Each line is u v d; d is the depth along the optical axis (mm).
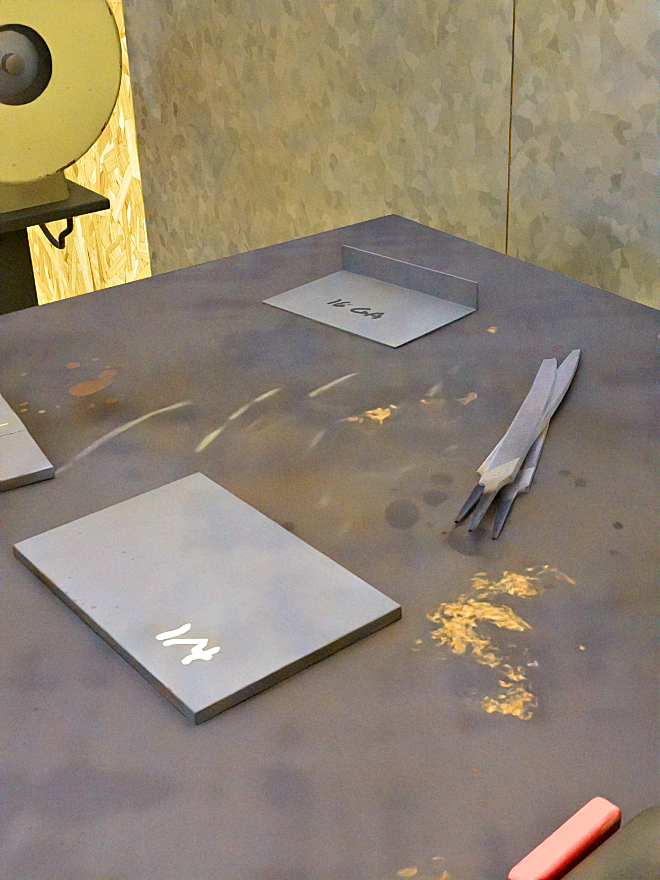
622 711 440
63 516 577
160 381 708
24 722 447
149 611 495
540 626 487
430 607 501
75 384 709
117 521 559
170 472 611
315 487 593
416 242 914
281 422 656
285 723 441
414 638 483
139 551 535
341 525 561
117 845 392
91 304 823
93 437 648
